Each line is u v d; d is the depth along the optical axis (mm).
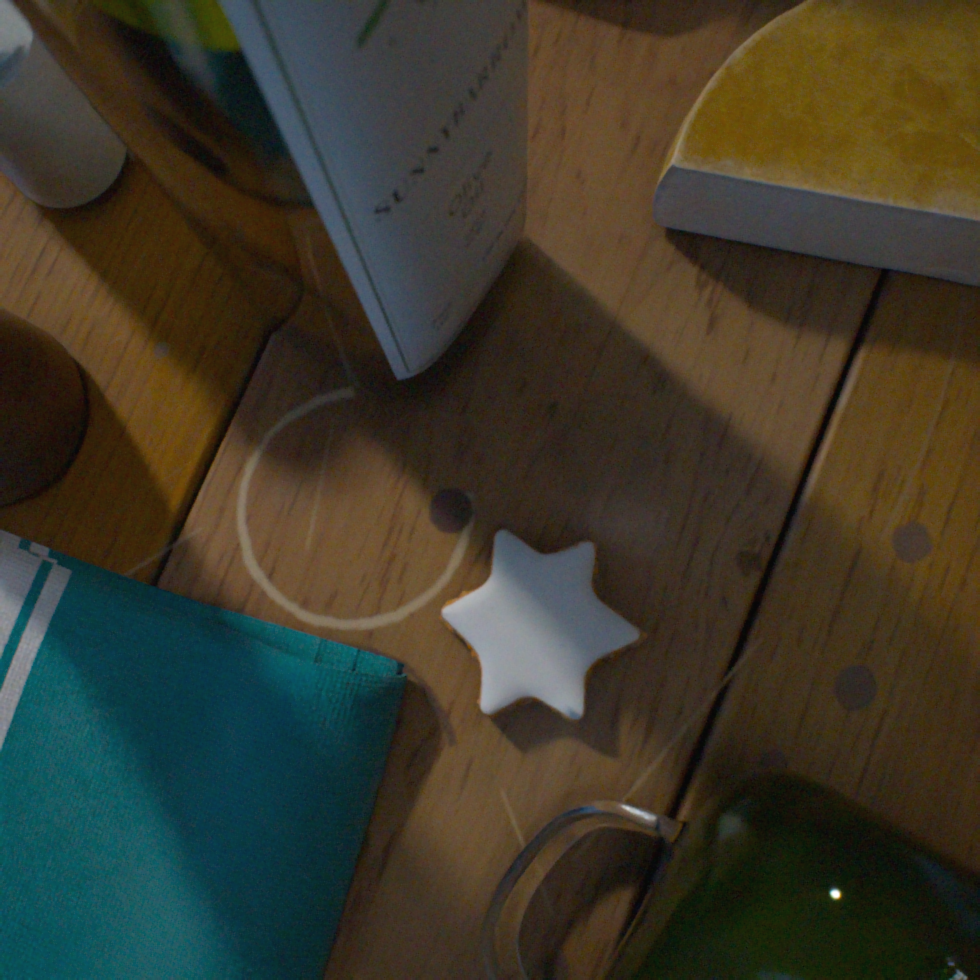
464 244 182
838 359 235
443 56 126
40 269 261
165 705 233
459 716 231
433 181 149
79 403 245
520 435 240
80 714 235
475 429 241
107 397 253
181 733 231
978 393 230
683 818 222
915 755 219
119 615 237
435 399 244
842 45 217
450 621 225
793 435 233
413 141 134
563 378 241
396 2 108
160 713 233
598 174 249
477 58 137
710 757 223
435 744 230
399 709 227
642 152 248
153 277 257
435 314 194
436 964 222
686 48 252
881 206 210
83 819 232
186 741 230
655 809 223
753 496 232
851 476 230
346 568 239
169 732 232
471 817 227
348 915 226
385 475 242
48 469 242
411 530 239
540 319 244
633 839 222
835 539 228
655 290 242
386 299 171
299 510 243
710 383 237
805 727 222
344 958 225
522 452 239
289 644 233
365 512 241
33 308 259
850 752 220
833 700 223
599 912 220
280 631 233
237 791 219
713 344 239
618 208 247
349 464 243
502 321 245
